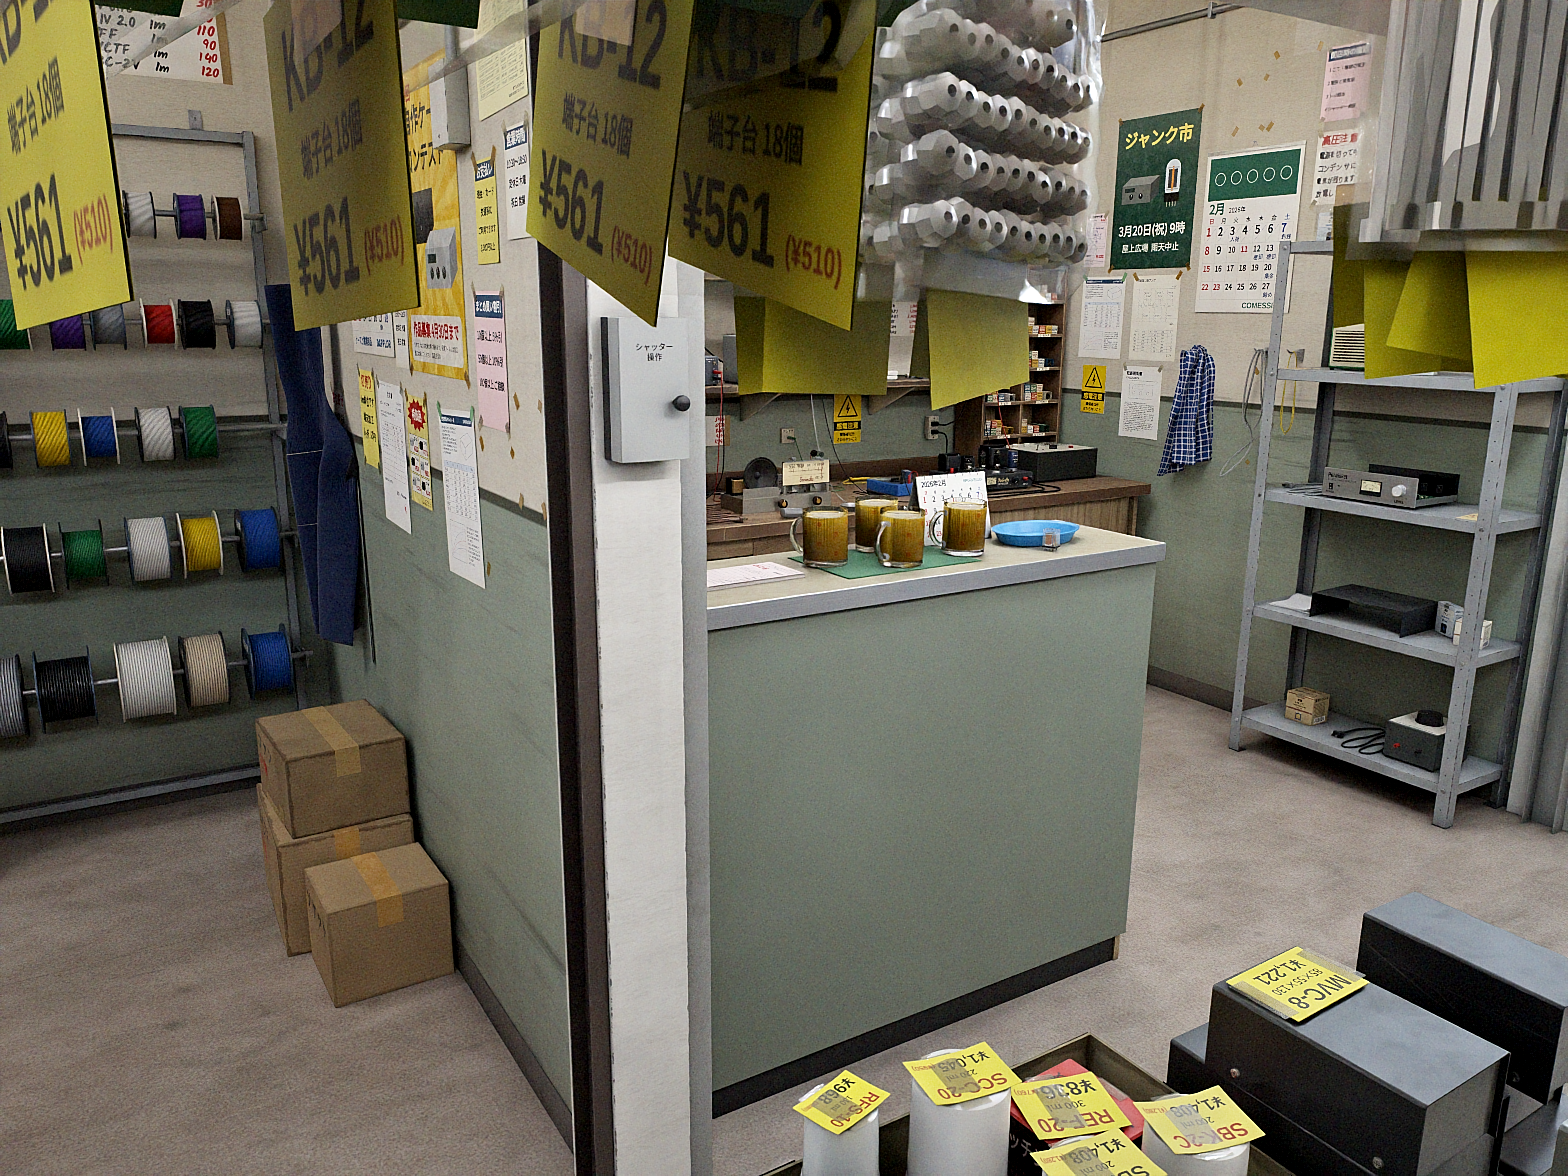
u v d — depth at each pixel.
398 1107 2.027
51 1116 1.999
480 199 1.754
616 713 1.510
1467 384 2.966
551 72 0.140
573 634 1.541
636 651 1.507
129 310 2.972
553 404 1.470
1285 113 3.625
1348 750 3.389
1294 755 3.672
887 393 4.140
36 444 2.745
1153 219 4.097
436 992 2.368
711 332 3.854
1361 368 3.307
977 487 2.301
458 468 2.019
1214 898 2.771
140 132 2.889
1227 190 3.827
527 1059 2.081
